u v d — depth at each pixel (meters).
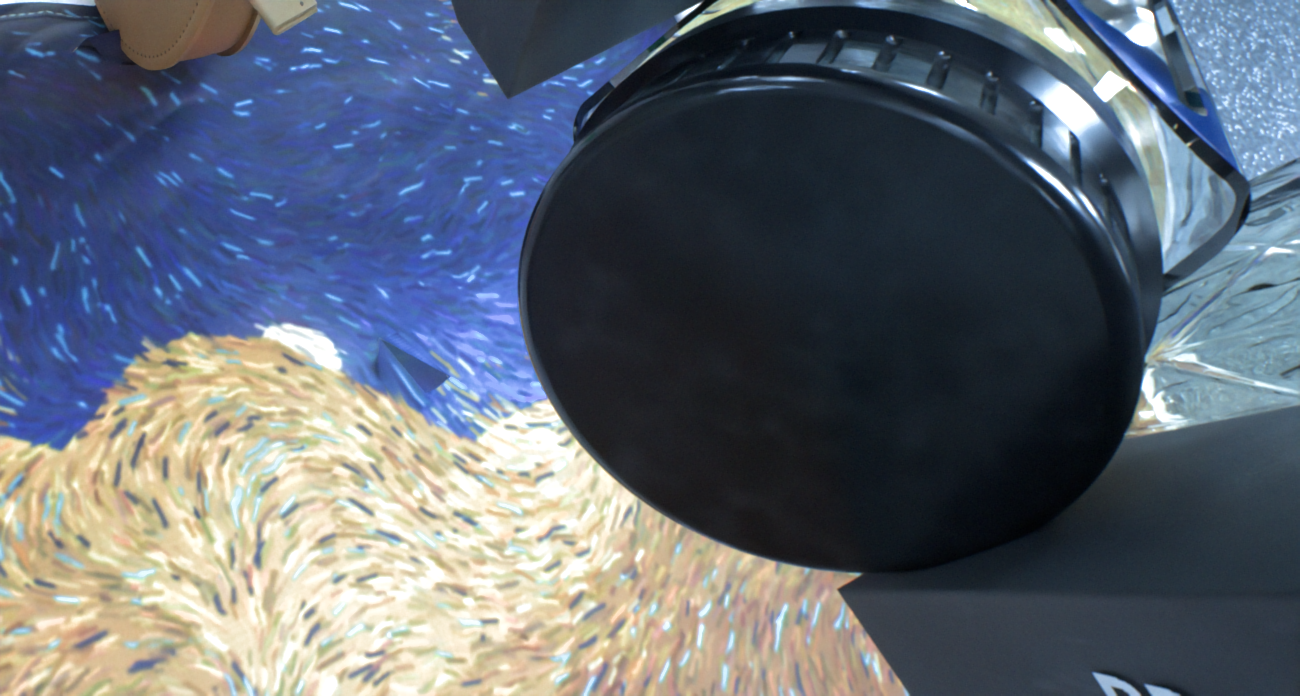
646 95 0.072
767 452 0.075
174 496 0.263
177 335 0.279
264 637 0.254
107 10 0.299
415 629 0.264
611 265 0.077
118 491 0.260
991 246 0.061
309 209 0.304
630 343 0.079
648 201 0.073
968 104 0.060
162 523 0.260
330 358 0.287
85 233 0.284
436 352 0.296
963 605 0.064
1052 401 0.062
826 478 0.073
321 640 0.258
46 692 0.238
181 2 0.244
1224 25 0.488
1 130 0.289
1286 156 0.461
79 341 0.272
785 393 0.073
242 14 0.244
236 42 0.264
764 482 0.076
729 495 0.079
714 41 0.078
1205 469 0.060
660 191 0.073
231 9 0.239
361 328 0.292
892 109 0.061
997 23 0.071
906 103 0.061
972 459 0.066
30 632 0.242
